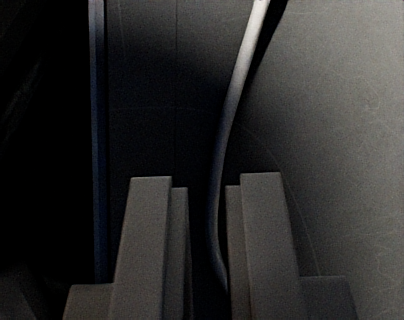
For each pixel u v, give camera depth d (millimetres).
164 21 364
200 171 388
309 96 375
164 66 371
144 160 385
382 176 388
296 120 379
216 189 384
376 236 398
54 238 1359
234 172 388
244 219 100
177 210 104
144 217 100
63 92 1276
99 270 415
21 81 1160
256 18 350
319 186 390
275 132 381
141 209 102
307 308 98
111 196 389
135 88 373
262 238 95
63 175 1322
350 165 386
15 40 926
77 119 1291
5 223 1350
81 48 1253
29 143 1304
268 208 101
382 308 411
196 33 366
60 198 1335
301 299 84
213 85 374
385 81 373
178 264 93
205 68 371
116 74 370
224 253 402
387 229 397
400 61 370
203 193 391
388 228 397
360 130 380
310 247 400
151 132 381
